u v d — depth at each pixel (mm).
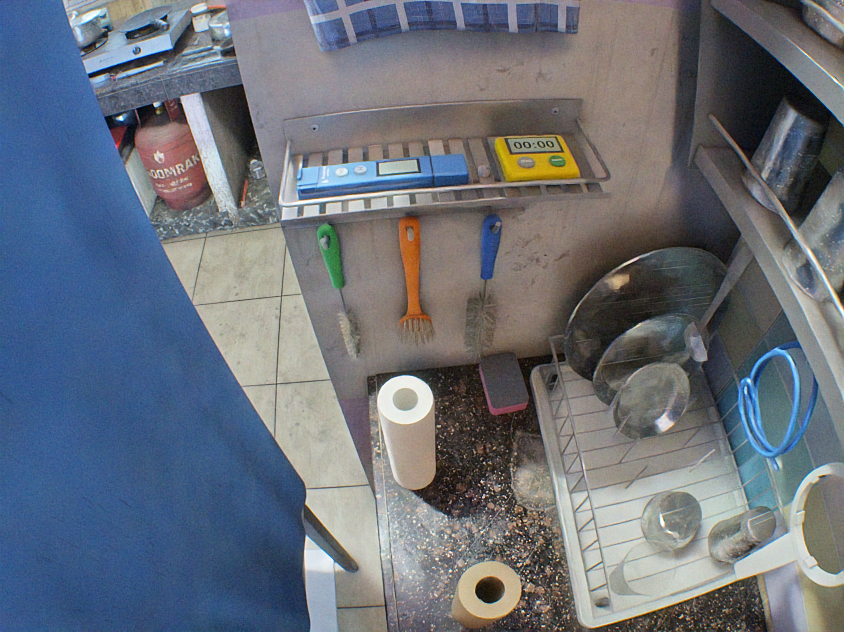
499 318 785
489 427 803
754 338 669
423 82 471
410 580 659
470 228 633
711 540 615
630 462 750
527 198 464
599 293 684
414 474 691
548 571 658
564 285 740
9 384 192
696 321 668
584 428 791
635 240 678
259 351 1920
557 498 709
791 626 495
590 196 468
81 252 275
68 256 262
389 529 707
